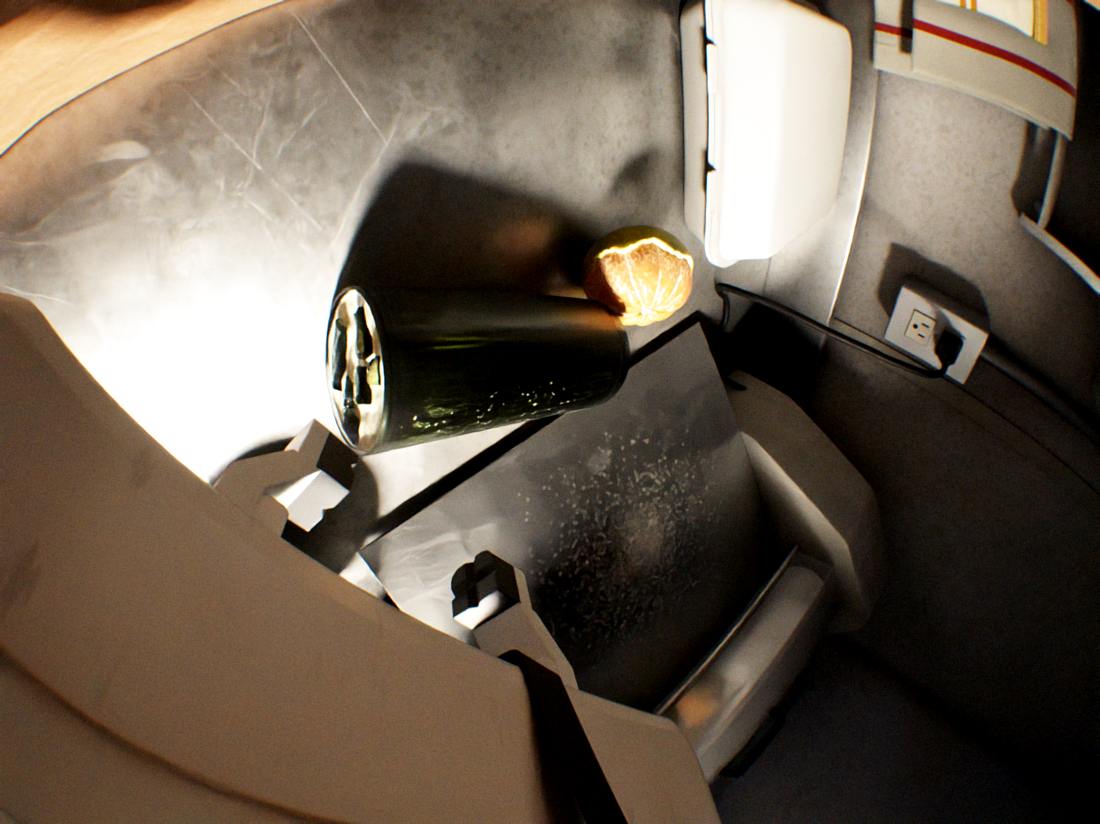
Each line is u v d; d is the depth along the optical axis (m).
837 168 0.331
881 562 0.441
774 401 0.486
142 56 0.070
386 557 0.275
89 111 0.070
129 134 0.088
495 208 0.224
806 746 0.591
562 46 0.190
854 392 0.523
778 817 0.498
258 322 0.168
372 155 0.166
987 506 0.396
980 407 0.368
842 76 0.257
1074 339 0.230
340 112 0.145
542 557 0.334
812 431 0.469
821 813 0.478
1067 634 0.278
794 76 0.209
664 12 0.212
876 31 0.234
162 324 0.135
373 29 0.130
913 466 0.485
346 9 0.117
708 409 0.431
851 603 0.426
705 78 0.233
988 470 0.383
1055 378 0.266
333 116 0.144
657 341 0.409
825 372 0.549
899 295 0.370
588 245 0.286
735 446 0.453
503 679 0.073
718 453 0.438
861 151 0.339
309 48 0.119
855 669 0.680
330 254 0.177
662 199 0.312
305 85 0.128
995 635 0.414
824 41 0.213
